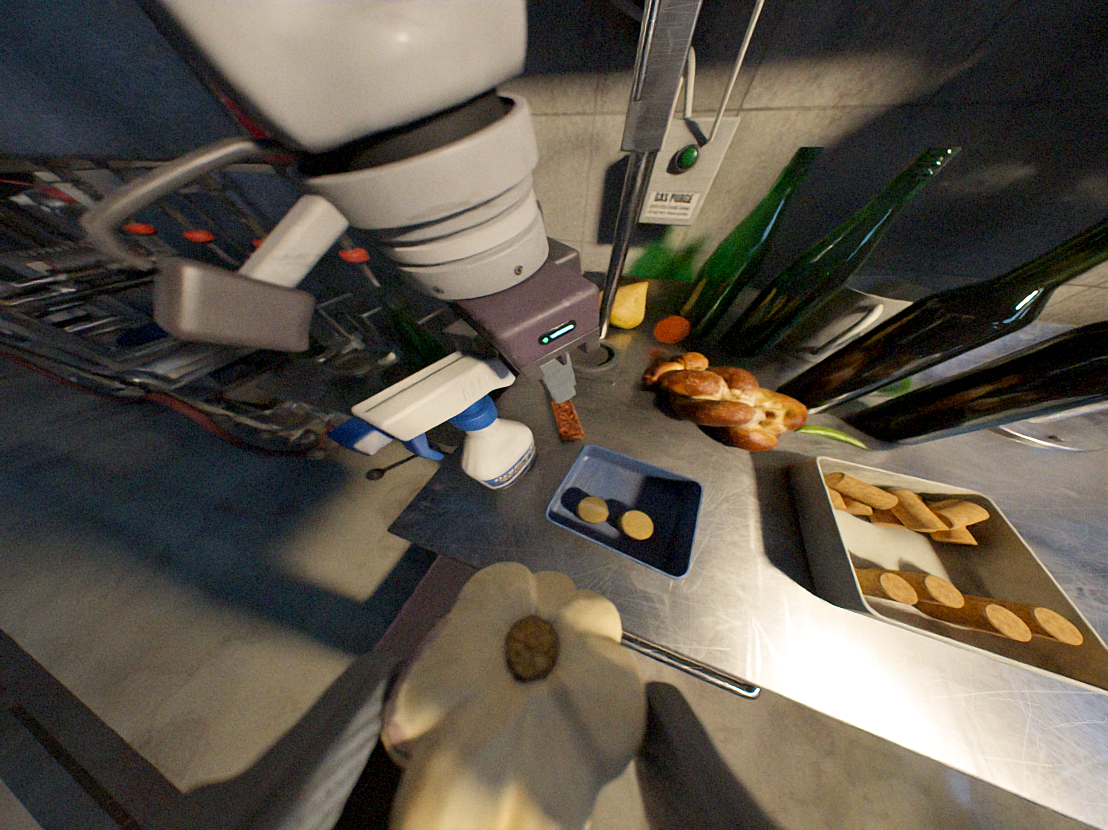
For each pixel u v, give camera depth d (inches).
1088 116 10.20
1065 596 7.27
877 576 7.54
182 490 41.12
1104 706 6.81
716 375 12.94
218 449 46.68
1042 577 7.69
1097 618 8.09
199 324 2.24
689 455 12.33
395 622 23.53
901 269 16.07
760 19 10.52
